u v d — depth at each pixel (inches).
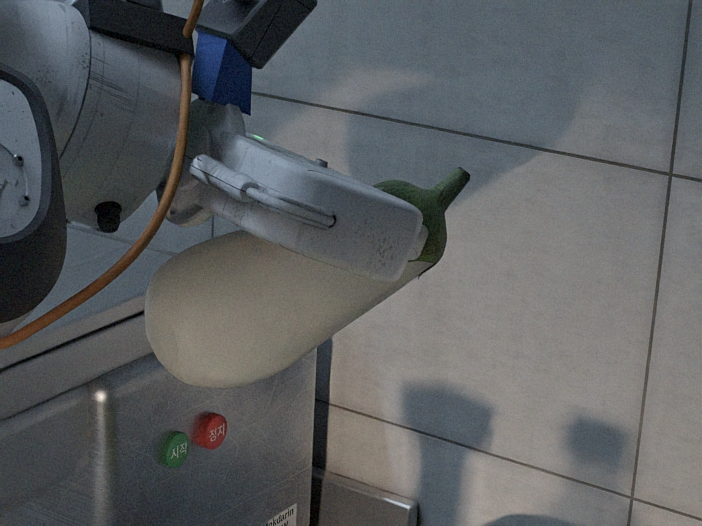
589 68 42.79
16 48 24.09
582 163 43.60
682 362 43.33
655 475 44.65
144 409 40.87
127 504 41.13
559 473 46.46
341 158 48.16
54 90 24.43
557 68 43.33
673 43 41.26
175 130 25.71
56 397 38.96
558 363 45.58
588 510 46.20
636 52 41.91
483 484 48.10
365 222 25.55
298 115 48.69
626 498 45.37
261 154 25.58
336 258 25.49
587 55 42.73
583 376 45.21
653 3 41.30
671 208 42.42
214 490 44.50
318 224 24.89
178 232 52.64
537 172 44.46
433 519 49.50
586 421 45.51
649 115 42.13
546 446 46.49
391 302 48.40
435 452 48.83
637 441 44.72
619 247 43.58
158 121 25.51
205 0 49.66
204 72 27.61
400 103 46.49
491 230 45.77
